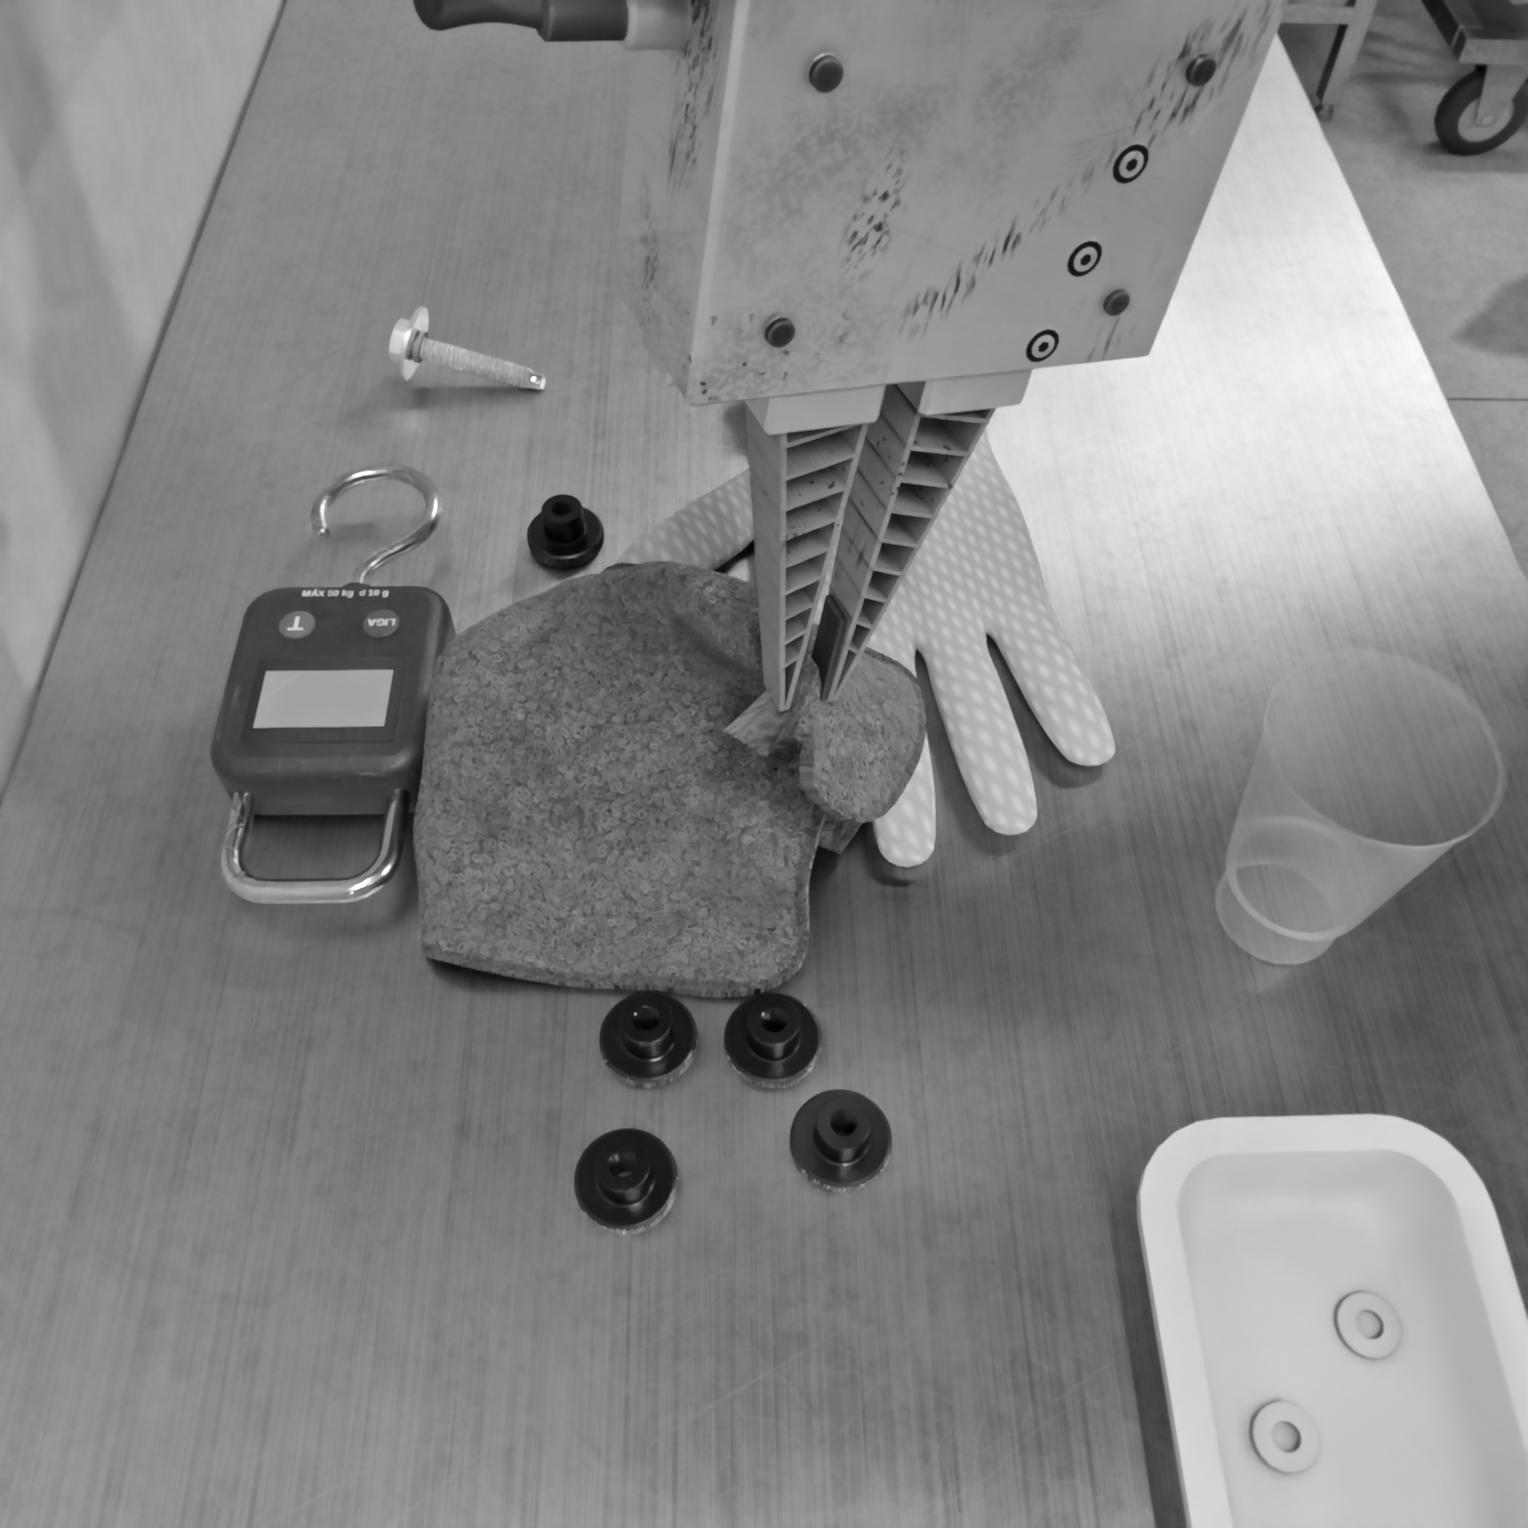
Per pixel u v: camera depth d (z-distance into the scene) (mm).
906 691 452
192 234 671
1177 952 453
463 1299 389
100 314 571
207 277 650
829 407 307
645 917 451
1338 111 2382
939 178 262
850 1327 385
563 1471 364
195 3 673
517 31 779
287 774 456
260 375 610
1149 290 305
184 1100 421
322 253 660
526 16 233
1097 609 536
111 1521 355
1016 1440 369
